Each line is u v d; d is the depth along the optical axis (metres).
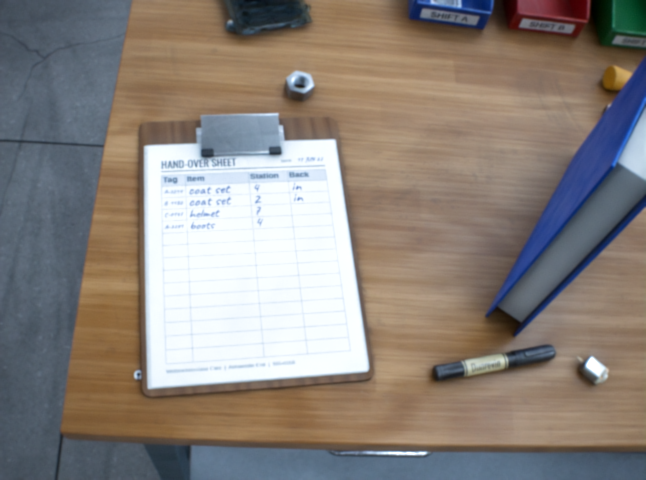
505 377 0.750
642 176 0.525
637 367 0.776
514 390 0.745
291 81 0.859
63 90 1.855
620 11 1.019
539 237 0.712
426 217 0.821
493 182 0.855
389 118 0.875
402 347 0.749
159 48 0.875
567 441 0.728
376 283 0.777
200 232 0.769
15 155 1.753
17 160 1.747
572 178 0.738
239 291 0.746
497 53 0.949
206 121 0.814
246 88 0.866
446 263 0.799
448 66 0.926
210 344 0.717
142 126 0.818
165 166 0.798
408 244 0.803
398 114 0.880
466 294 0.786
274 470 1.280
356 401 0.717
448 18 0.948
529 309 0.742
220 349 0.716
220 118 0.817
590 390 0.756
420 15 0.945
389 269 0.786
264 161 0.818
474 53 0.943
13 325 1.567
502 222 0.833
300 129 0.846
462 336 0.763
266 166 0.816
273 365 0.716
